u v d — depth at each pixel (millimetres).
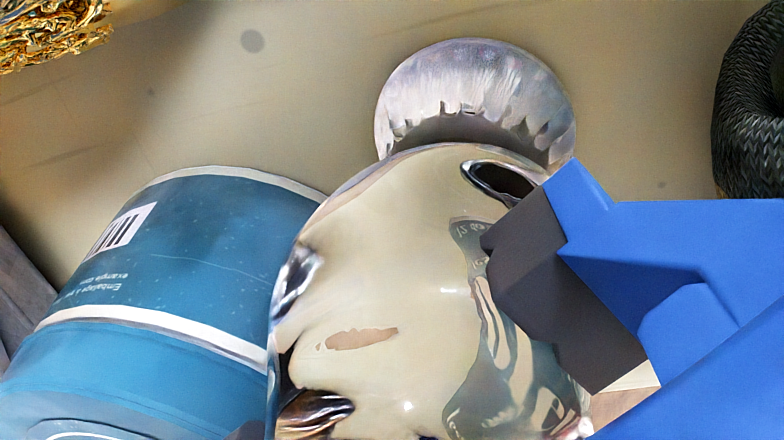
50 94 158
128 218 151
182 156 164
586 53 130
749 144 88
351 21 134
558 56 131
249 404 111
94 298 125
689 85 130
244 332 122
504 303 62
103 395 104
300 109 150
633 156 143
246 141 158
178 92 152
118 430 111
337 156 156
